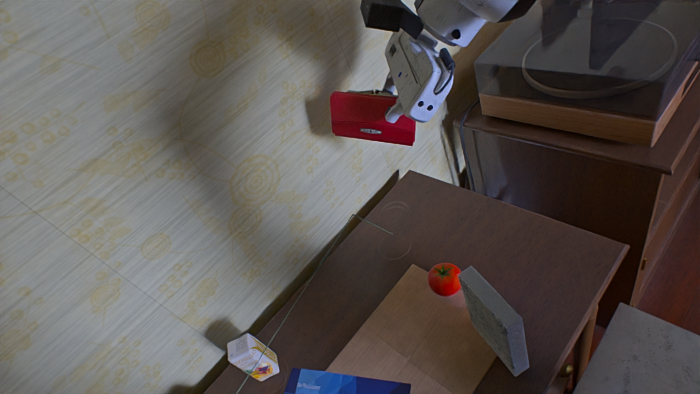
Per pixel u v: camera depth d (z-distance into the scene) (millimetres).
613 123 750
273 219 763
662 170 717
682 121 765
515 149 945
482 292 507
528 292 646
